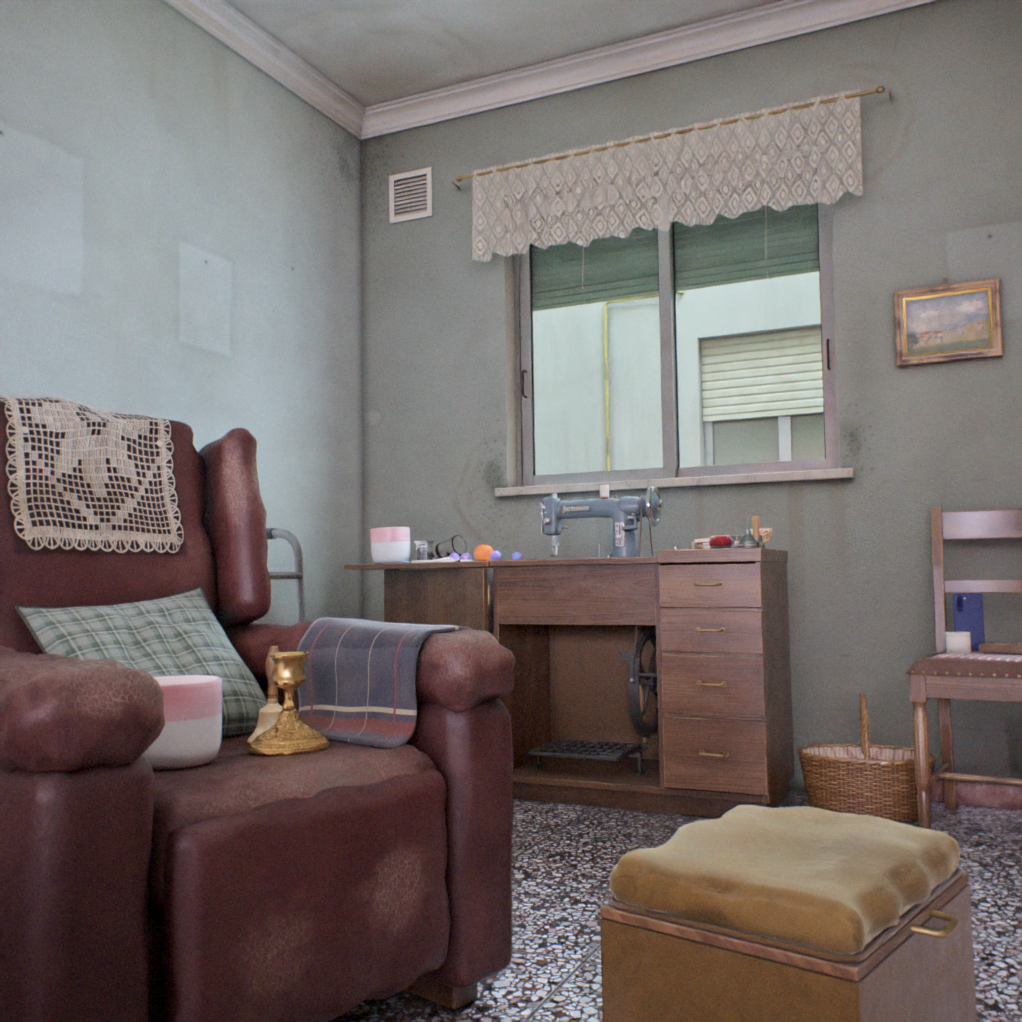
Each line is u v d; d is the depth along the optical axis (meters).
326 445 3.801
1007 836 2.662
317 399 3.761
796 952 1.078
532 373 3.836
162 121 3.092
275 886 1.299
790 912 1.085
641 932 1.194
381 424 3.991
